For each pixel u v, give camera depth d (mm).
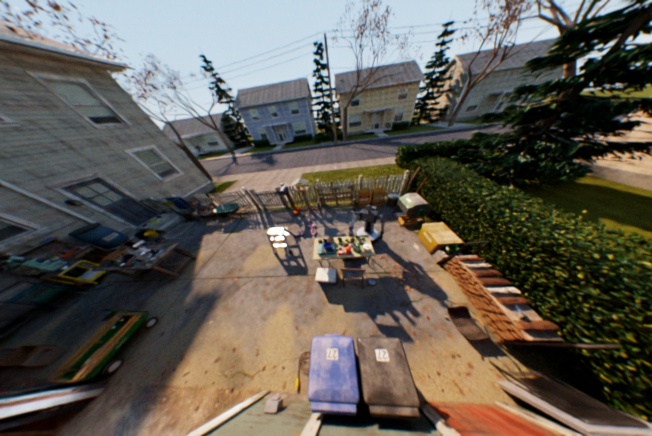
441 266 2898
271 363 2049
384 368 1331
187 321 2642
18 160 3300
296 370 1962
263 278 3180
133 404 1887
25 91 3470
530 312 1753
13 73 3357
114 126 4812
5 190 3135
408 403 1167
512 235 2113
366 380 1289
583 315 1496
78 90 4284
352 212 4812
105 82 4749
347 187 4734
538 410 1452
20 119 3373
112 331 2442
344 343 1511
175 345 2362
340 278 2965
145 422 1756
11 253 3123
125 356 2322
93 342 2242
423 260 3072
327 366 1385
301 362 2014
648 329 1214
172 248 3349
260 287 3015
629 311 1288
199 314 2717
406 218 4175
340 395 1238
